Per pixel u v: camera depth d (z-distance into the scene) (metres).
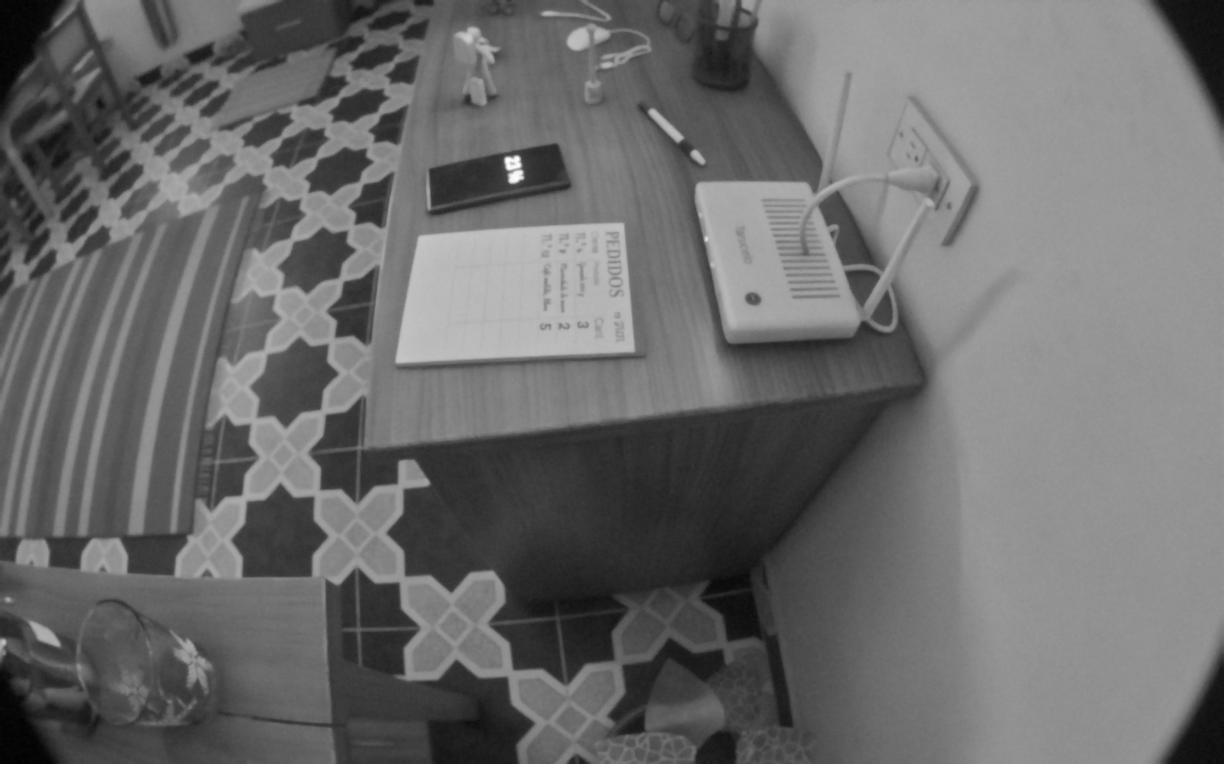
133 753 0.298
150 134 2.106
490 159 0.628
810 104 0.651
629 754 0.525
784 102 0.711
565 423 0.480
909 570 0.557
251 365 1.413
